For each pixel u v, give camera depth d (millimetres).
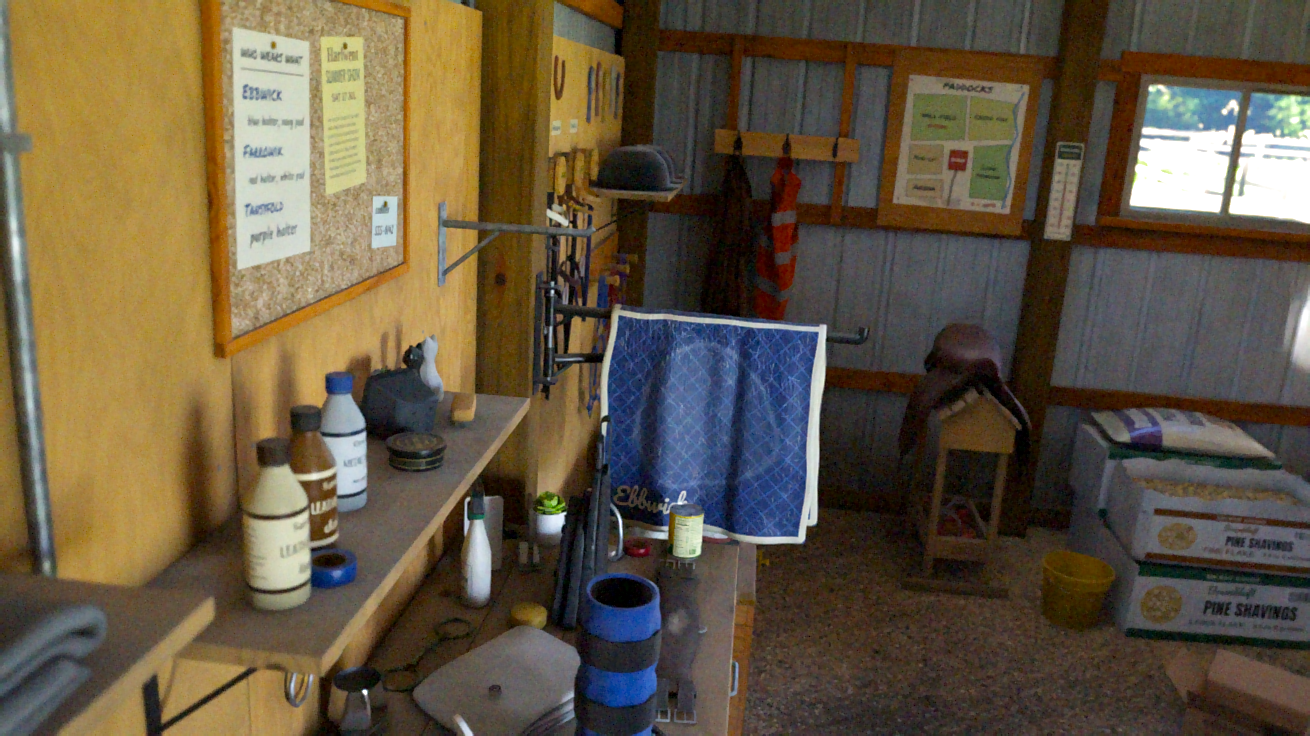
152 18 994
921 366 4706
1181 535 3695
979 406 3880
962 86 4342
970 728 3183
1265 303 4488
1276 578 3711
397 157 1690
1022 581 4229
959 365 4031
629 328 2305
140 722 1075
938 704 3305
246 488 1276
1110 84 4334
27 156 837
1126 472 3894
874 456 4832
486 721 1558
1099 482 4171
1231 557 3692
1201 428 4123
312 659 954
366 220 1579
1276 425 4633
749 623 2842
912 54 4330
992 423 3891
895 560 4359
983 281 4584
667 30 4414
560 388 3446
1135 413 4294
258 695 1354
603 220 4095
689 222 4655
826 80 4441
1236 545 3679
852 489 4855
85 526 957
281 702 1429
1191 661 3282
